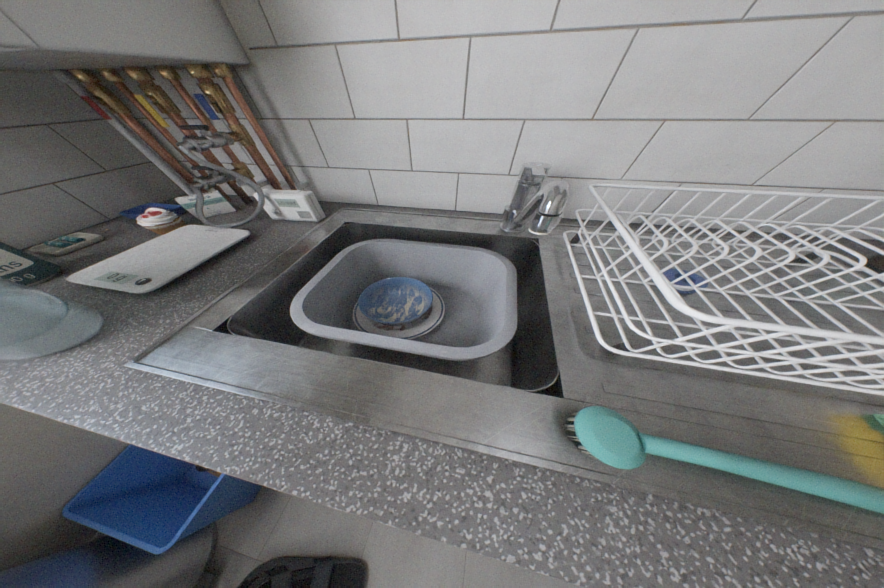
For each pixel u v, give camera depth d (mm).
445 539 148
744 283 325
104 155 498
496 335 289
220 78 389
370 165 474
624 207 445
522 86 322
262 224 496
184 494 711
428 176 470
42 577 422
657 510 156
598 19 260
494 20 276
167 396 220
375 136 422
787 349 158
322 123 420
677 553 142
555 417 199
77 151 465
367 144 437
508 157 408
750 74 273
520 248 458
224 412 209
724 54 264
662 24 256
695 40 260
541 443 185
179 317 297
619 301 213
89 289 342
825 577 134
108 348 263
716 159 351
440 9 277
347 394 217
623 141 354
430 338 433
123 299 324
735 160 347
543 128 360
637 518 154
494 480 170
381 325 452
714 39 257
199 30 298
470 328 450
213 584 621
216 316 295
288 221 505
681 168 370
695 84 289
